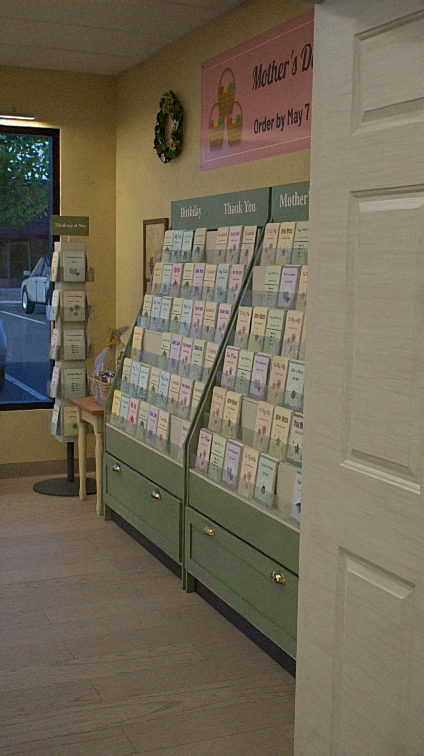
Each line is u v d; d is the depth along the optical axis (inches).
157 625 149.52
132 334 206.52
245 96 175.48
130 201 240.20
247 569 140.13
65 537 196.25
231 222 177.85
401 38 72.04
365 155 76.61
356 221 78.79
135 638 144.23
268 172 168.39
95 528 203.19
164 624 149.98
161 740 113.61
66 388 231.83
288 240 152.72
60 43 210.94
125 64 232.16
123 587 166.70
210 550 153.07
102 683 128.70
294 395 137.48
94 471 257.50
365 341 77.69
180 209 201.76
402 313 73.01
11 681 128.88
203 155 195.04
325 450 83.89
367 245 76.91
